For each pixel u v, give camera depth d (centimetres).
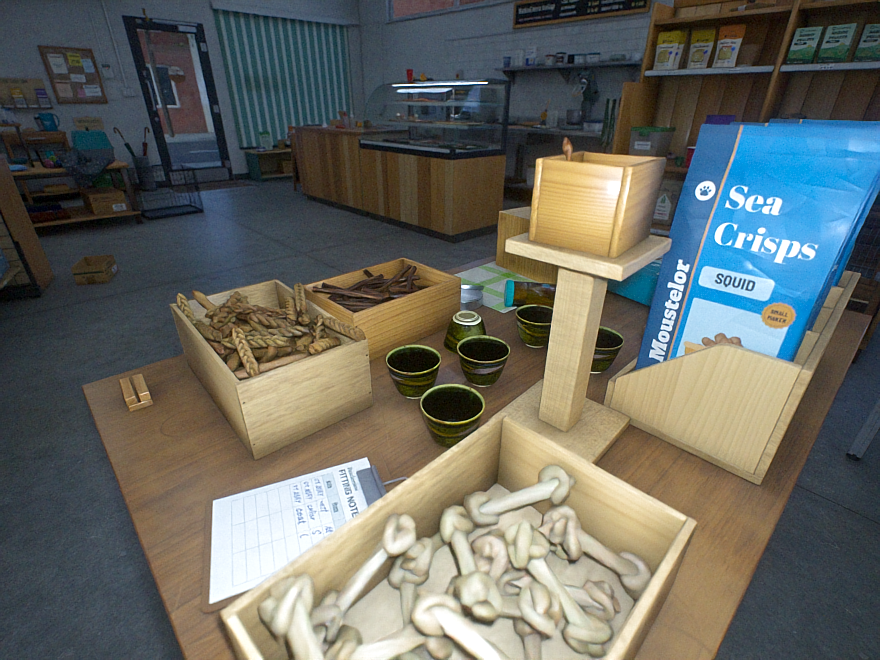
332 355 68.5
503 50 597.1
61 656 106.2
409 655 39.3
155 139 642.1
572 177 51.0
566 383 66.0
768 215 54.8
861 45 216.2
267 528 55.2
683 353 65.9
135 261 364.6
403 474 63.9
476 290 120.4
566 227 53.6
